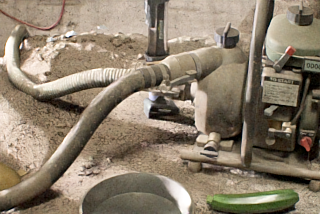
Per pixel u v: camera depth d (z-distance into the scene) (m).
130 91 1.191
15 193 1.165
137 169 1.338
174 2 2.761
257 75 1.131
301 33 1.182
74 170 1.332
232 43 1.268
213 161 1.308
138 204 1.220
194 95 1.333
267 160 1.297
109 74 1.399
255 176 1.321
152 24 1.416
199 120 1.302
